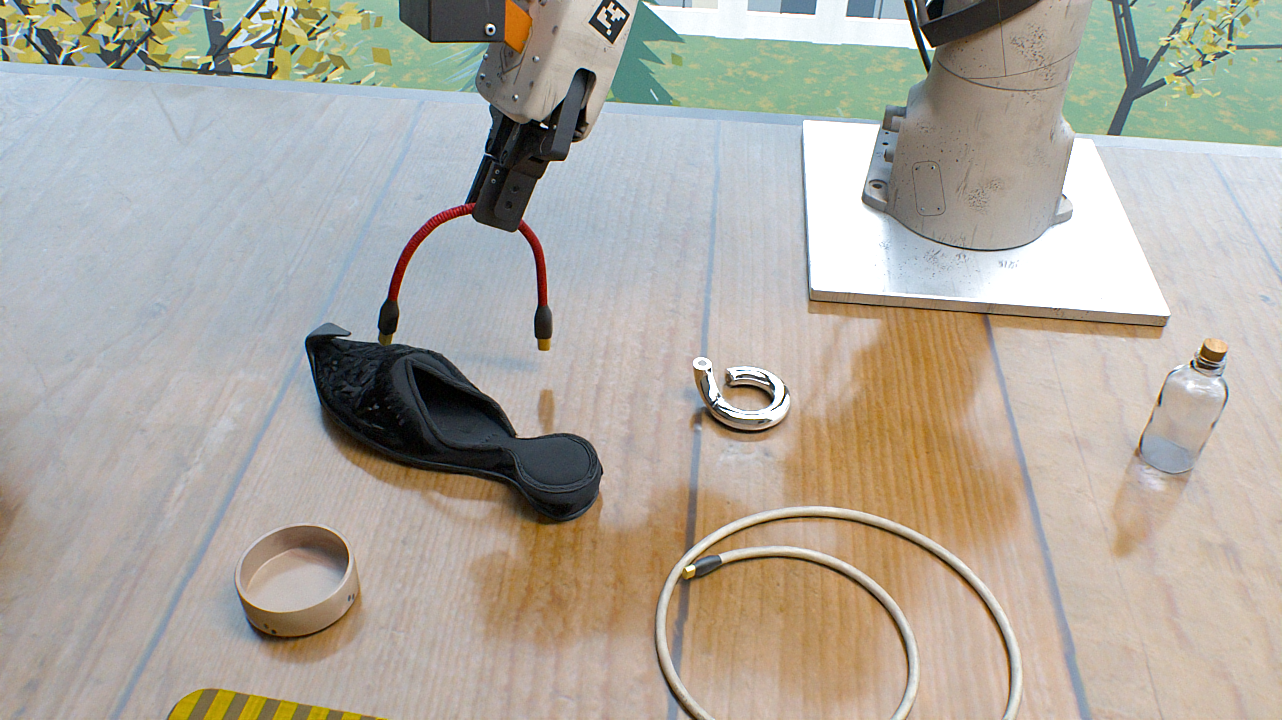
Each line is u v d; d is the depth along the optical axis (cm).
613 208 101.5
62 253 93.6
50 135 108.4
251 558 67.2
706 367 80.0
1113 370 86.1
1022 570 70.7
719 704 62.6
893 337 88.4
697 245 97.4
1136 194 106.2
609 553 70.7
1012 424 81.0
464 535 71.4
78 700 61.5
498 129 72.6
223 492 73.6
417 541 70.9
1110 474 77.4
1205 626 67.8
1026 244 96.6
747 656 65.1
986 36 86.2
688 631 66.3
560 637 65.7
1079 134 115.7
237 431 78.0
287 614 63.5
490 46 73.2
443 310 89.2
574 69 66.7
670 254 96.2
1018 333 89.3
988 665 65.1
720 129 113.5
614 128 113.0
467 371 83.6
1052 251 95.9
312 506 72.9
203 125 110.8
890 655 65.4
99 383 81.4
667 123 114.1
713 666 64.5
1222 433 81.0
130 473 74.7
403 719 61.3
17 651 63.8
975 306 90.6
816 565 70.4
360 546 70.5
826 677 64.2
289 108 114.0
